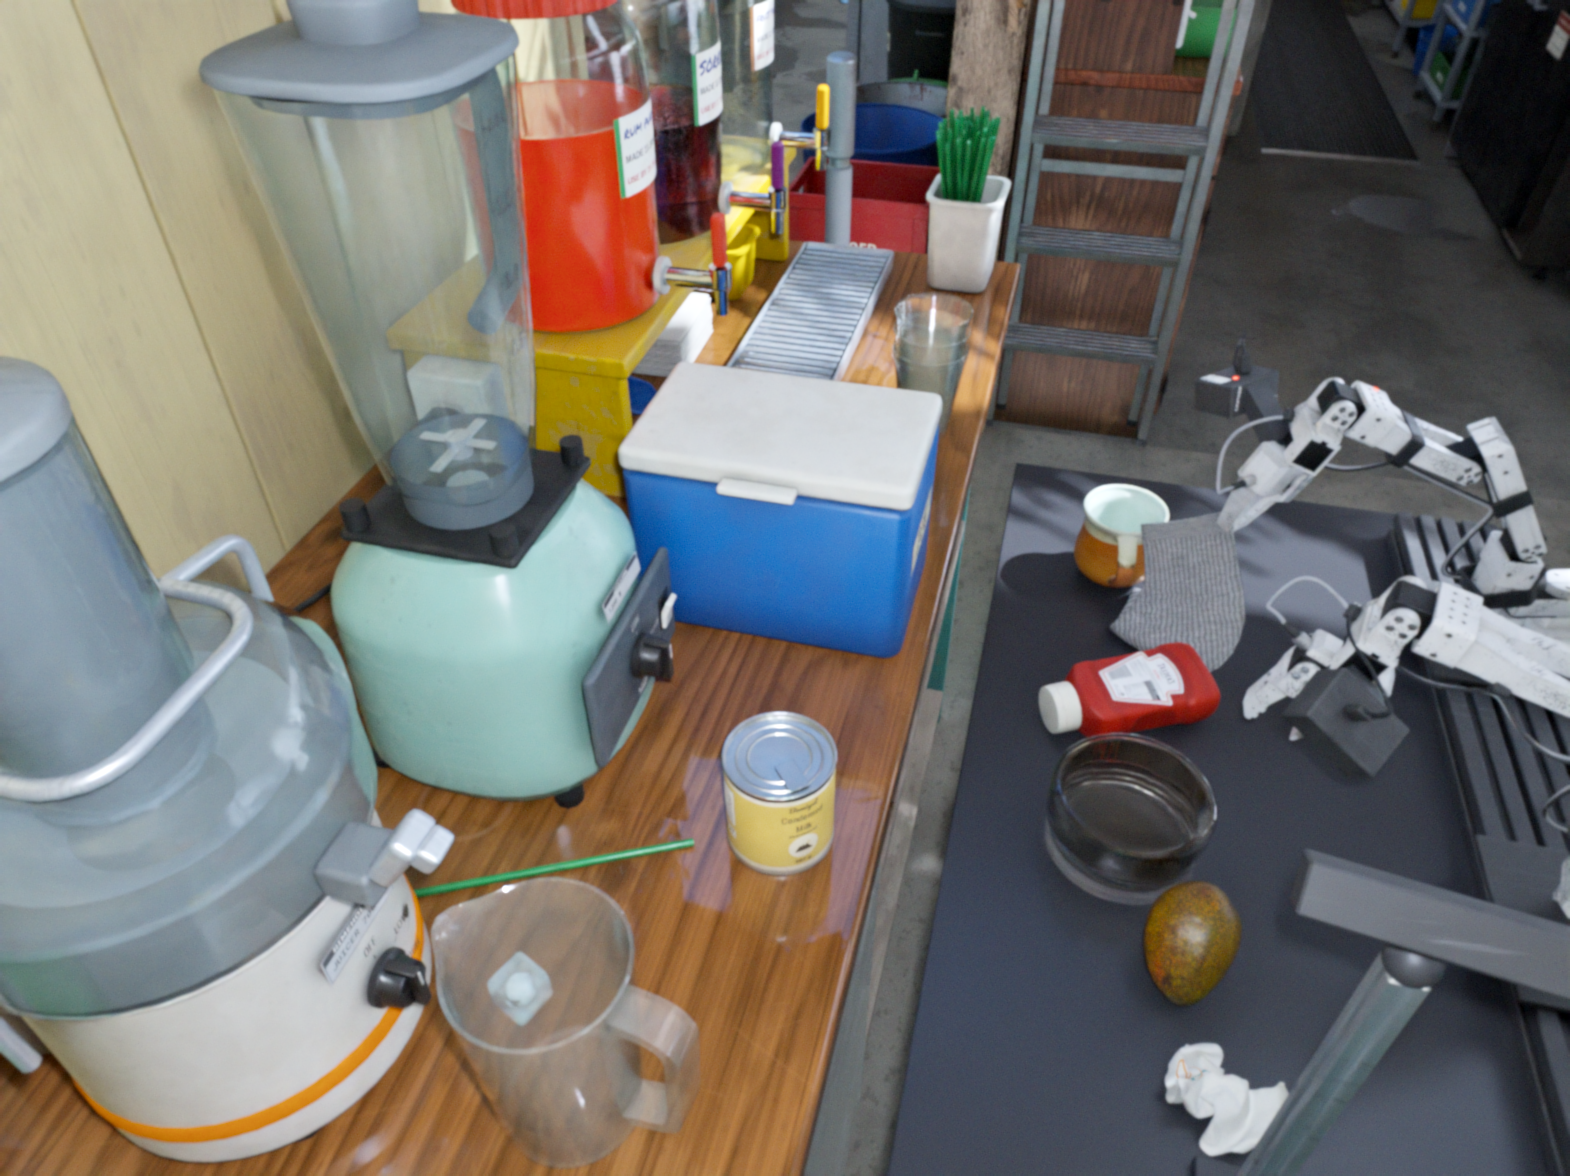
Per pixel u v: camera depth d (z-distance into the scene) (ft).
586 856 2.456
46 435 1.278
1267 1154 2.217
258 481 3.258
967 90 7.730
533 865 2.438
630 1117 2.013
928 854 5.998
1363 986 1.861
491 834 2.504
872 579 2.756
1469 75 14.431
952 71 7.677
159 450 2.850
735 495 2.633
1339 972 2.919
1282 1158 2.220
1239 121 14.161
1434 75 15.744
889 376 4.105
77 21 2.423
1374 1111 2.639
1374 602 2.710
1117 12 7.258
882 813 2.547
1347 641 2.690
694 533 2.814
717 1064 2.088
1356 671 2.611
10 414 1.256
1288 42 18.722
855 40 14.229
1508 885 2.946
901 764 2.725
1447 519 4.236
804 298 4.456
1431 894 1.670
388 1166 1.950
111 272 2.616
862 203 8.642
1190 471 8.835
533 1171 1.942
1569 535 8.158
